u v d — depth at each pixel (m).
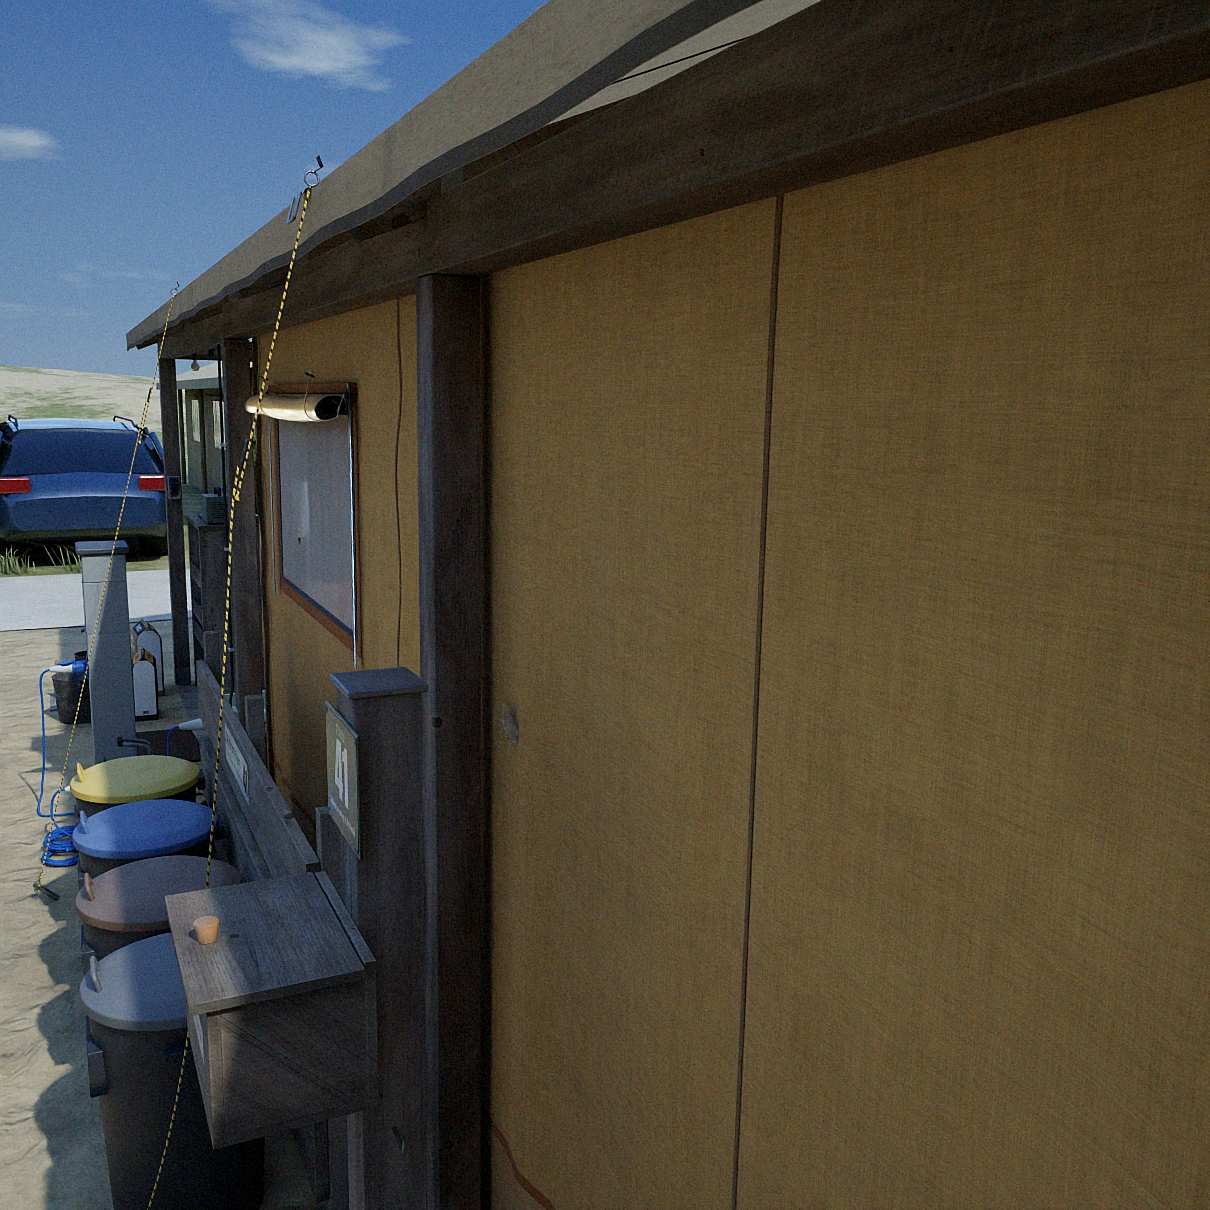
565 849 1.817
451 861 2.064
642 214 1.248
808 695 1.167
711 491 1.317
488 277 1.940
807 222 1.119
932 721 1.014
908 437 1.023
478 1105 2.180
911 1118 1.068
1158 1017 0.801
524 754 1.900
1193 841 0.763
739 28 1.784
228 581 1.841
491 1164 2.229
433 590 1.961
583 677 1.702
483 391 1.998
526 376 1.800
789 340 1.155
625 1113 1.633
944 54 0.787
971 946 0.988
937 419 0.992
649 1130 1.550
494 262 1.708
